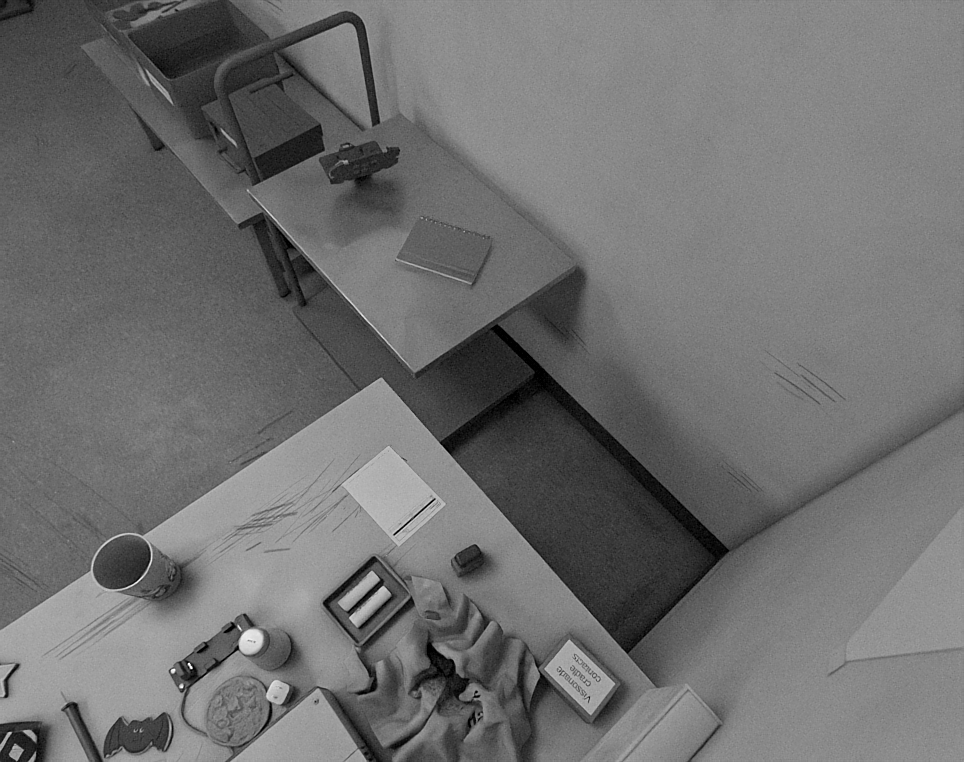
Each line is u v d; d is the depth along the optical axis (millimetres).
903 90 808
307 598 960
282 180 1623
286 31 2161
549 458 2059
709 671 852
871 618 563
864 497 1007
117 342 2211
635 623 1818
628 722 715
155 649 918
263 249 2085
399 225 1562
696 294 1323
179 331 2243
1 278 2327
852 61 834
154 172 2622
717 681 781
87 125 2744
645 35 1057
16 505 1916
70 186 2565
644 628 1812
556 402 2161
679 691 651
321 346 2098
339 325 2102
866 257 976
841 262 1015
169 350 2203
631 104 1165
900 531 712
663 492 1939
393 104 1869
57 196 2536
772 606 880
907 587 559
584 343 1802
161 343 2216
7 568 1826
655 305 1452
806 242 1044
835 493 1245
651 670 1198
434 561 995
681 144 1129
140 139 2715
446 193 1622
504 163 1597
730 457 1563
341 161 1511
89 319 2254
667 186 1213
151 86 2107
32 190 2546
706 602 1366
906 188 873
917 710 389
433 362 1380
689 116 1081
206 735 864
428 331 1411
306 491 1043
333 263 1495
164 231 2467
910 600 531
